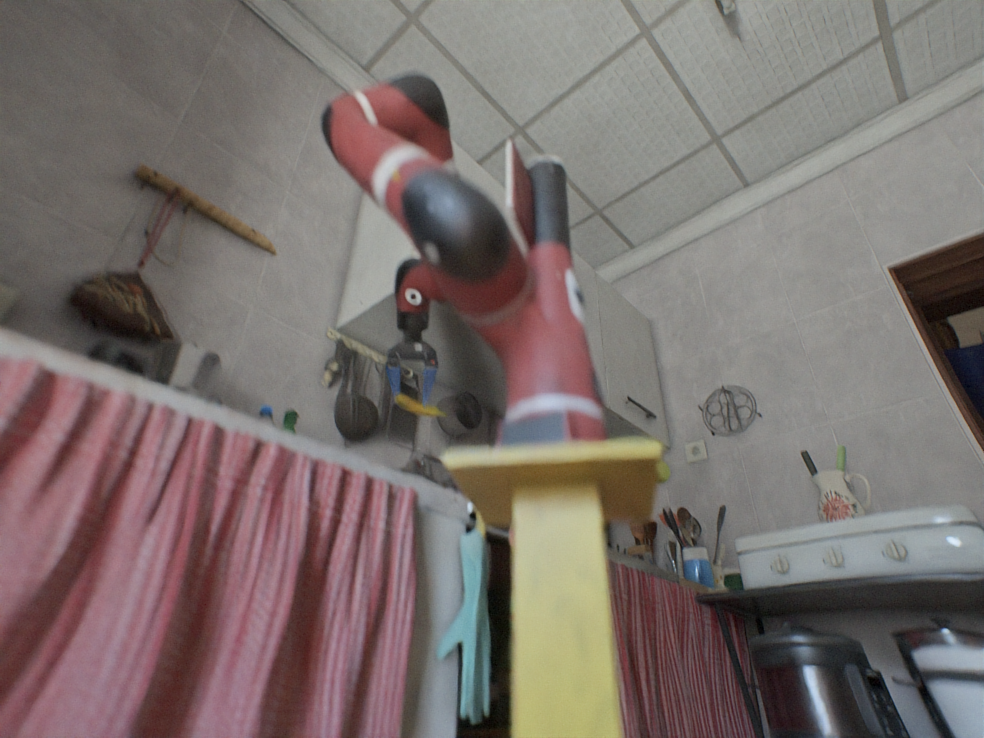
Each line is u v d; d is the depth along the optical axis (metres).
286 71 1.987
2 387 0.651
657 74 2.205
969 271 2.150
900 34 2.104
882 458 1.902
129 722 0.605
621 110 2.334
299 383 1.566
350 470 0.957
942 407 1.853
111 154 1.404
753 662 1.637
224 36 1.828
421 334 1.417
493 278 0.767
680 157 2.523
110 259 1.309
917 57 2.173
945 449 1.804
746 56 2.144
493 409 2.162
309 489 0.873
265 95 1.869
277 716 0.725
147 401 0.751
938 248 2.065
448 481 1.705
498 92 2.275
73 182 1.315
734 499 2.176
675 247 2.891
